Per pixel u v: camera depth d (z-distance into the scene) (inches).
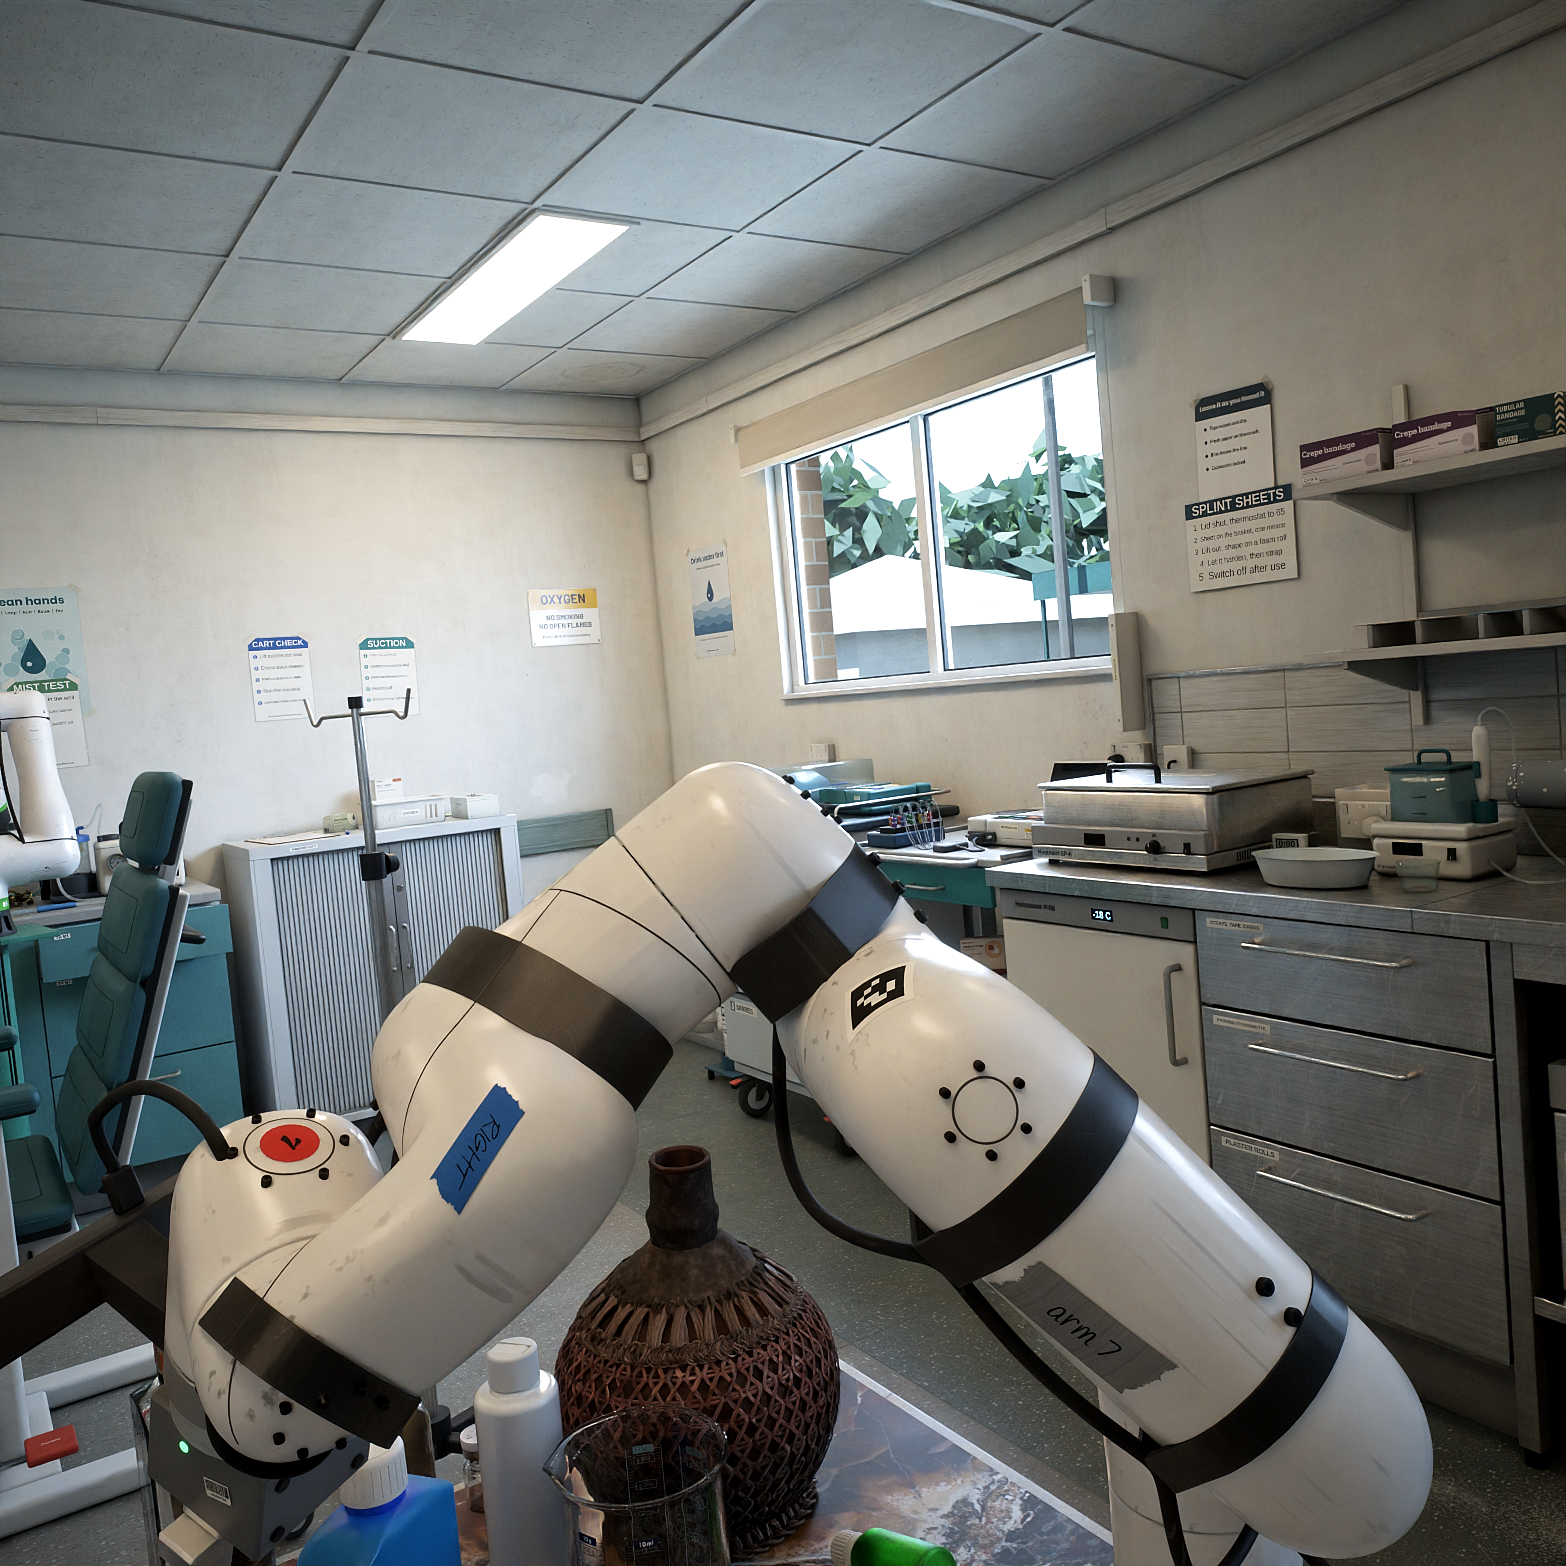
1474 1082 84.87
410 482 195.86
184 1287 18.28
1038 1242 16.66
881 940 19.91
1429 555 107.81
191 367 177.08
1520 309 99.91
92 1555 88.64
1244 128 117.90
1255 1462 17.45
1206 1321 17.04
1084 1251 16.73
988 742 154.37
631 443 215.47
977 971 17.93
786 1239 129.98
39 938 132.94
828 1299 116.42
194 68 98.83
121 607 175.02
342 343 172.20
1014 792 151.58
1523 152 98.57
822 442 169.89
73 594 171.93
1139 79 114.80
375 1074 19.75
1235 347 121.02
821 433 170.25
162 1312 21.18
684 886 19.47
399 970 178.01
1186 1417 17.30
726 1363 32.74
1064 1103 16.76
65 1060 151.29
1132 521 133.13
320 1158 19.20
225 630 181.99
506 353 183.64
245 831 183.37
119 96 102.07
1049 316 135.52
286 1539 88.52
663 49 102.18
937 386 150.83
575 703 210.11
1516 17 97.03
